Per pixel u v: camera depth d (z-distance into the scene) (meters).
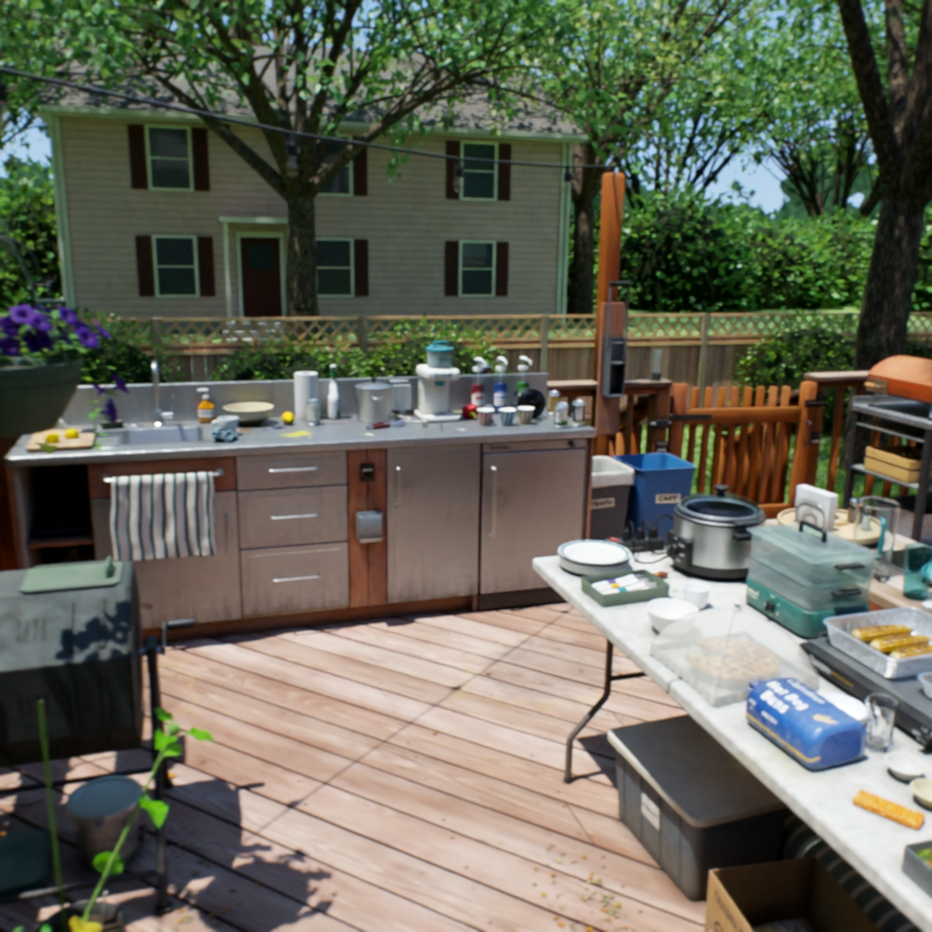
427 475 4.205
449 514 4.283
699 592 2.608
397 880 2.582
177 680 3.729
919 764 1.820
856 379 5.628
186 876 2.583
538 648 4.078
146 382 9.448
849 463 5.413
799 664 2.301
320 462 4.038
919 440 4.889
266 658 3.938
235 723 3.404
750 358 12.146
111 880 2.423
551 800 2.965
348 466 4.084
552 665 3.916
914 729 1.938
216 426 4.313
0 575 2.478
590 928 2.409
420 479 4.199
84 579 2.441
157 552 3.844
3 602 2.326
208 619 4.052
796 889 2.383
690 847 2.471
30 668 2.258
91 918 2.196
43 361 1.924
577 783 3.061
